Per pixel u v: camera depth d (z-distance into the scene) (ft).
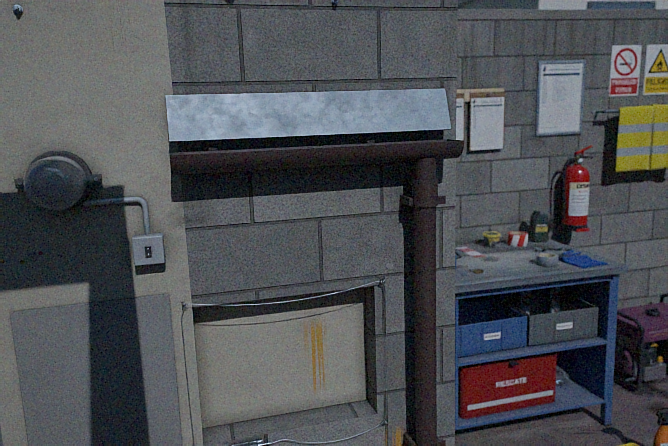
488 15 10.413
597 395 9.925
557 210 11.557
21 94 4.610
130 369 5.216
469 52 10.444
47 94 4.658
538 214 10.921
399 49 5.368
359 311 6.106
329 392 6.183
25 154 4.694
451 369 6.158
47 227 4.835
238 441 5.647
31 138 4.684
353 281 5.669
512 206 11.265
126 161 4.905
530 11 10.618
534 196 11.357
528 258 9.883
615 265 9.287
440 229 5.822
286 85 5.148
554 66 10.926
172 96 4.894
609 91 11.364
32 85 4.619
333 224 5.505
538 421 10.098
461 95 10.450
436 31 5.433
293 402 6.090
